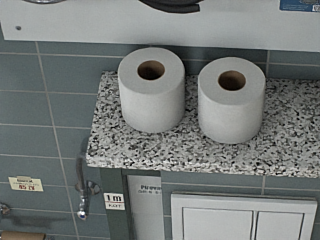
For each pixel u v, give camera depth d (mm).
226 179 1341
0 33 1398
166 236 1494
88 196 1692
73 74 1462
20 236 1765
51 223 1857
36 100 1527
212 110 1279
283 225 1397
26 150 1651
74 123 1569
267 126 1350
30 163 1684
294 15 1280
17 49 1425
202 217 1400
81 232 1875
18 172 1714
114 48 1402
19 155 1666
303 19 1285
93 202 1773
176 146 1331
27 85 1497
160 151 1325
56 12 1324
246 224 1405
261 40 1329
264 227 1407
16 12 1331
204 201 1365
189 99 1395
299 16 1281
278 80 1415
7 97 1528
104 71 1445
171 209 1394
